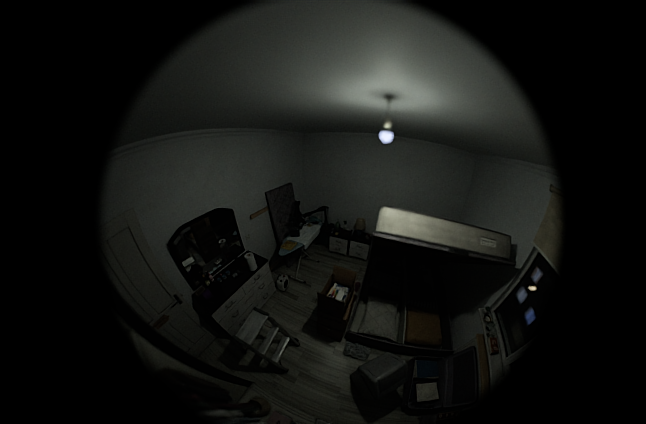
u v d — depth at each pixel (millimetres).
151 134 522
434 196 2421
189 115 554
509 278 819
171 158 892
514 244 858
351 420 716
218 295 1322
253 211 2178
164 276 866
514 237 874
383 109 831
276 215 2526
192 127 839
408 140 2191
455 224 1022
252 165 1949
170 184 954
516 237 841
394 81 410
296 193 3237
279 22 130
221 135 1339
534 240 561
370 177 2779
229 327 1396
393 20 112
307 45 233
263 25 128
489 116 365
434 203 2471
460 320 1431
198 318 1213
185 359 404
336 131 2405
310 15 120
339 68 368
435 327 1521
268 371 1219
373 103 737
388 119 631
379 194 2850
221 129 1245
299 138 2836
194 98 379
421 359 1248
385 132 661
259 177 2140
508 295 783
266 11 88
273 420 588
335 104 830
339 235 3182
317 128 2067
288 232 2872
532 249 582
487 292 1114
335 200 3284
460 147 1614
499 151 856
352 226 3396
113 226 378
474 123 546
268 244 2672
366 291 2414
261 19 108
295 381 1156
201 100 430
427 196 2480
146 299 641
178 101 332
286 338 1465
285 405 817
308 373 1268
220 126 1126
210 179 1395
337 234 3181
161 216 914
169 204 983
